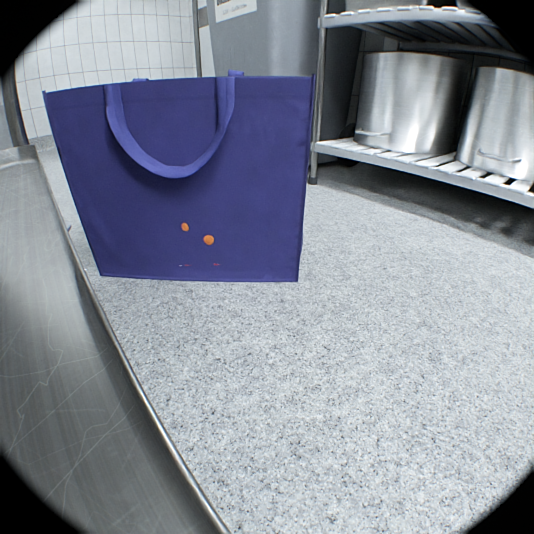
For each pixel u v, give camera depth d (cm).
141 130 41.9
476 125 73.5
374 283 56.1
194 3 201.2
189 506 5.8
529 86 57.6
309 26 90.3
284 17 83.3
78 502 5.6
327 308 49.7
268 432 31.6
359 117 98.5
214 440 30.7
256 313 48.5
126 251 53.9
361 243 70.1
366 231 75.9
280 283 55.8
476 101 72.2
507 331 44.4
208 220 49.7
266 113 40.3
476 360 39.7
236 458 29.1
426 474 27.1
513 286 55.2
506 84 61.8
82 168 45.4
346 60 108.1
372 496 25.7
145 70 212.7
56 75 174.6
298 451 29.8
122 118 40.4
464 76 79.7
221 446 30.1
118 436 7.2
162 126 41.6
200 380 37.3
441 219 83.9
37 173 31.8
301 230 50.1
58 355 9.4
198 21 208.9
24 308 11.4
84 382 8.6
